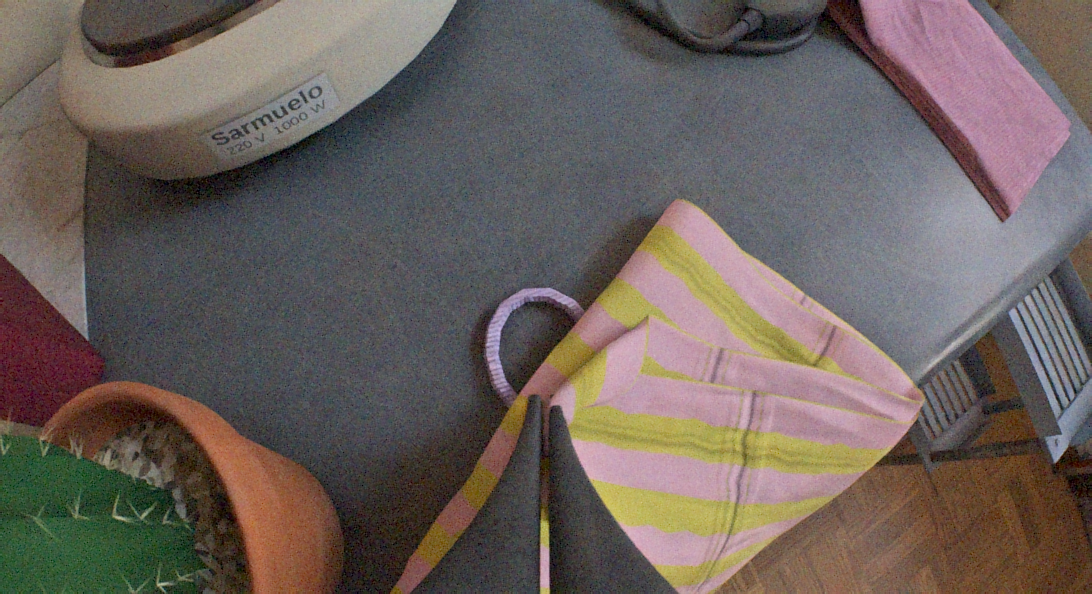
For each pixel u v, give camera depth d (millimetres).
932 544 977
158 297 174
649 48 218
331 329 173
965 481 1023
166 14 129
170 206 187
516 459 119
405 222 186
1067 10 621
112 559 61
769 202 195
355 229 185
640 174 196
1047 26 687
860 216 195
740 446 160
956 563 960
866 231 193
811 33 222
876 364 166
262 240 183
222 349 169
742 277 177
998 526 985
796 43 218
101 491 69
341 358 170
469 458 162
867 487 1020
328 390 166
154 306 173
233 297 175
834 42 228
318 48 145
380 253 182
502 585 88
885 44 223
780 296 180
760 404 163
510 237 186
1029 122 216
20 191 187
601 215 190
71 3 200
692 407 163
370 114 202
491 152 197
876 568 963
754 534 170
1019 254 195
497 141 198
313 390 166
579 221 188
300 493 125
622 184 194
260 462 102
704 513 154
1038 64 248
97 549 58
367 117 201
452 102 204
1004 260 193
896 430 166
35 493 52
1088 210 210
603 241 186
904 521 995
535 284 180
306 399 165
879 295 184
